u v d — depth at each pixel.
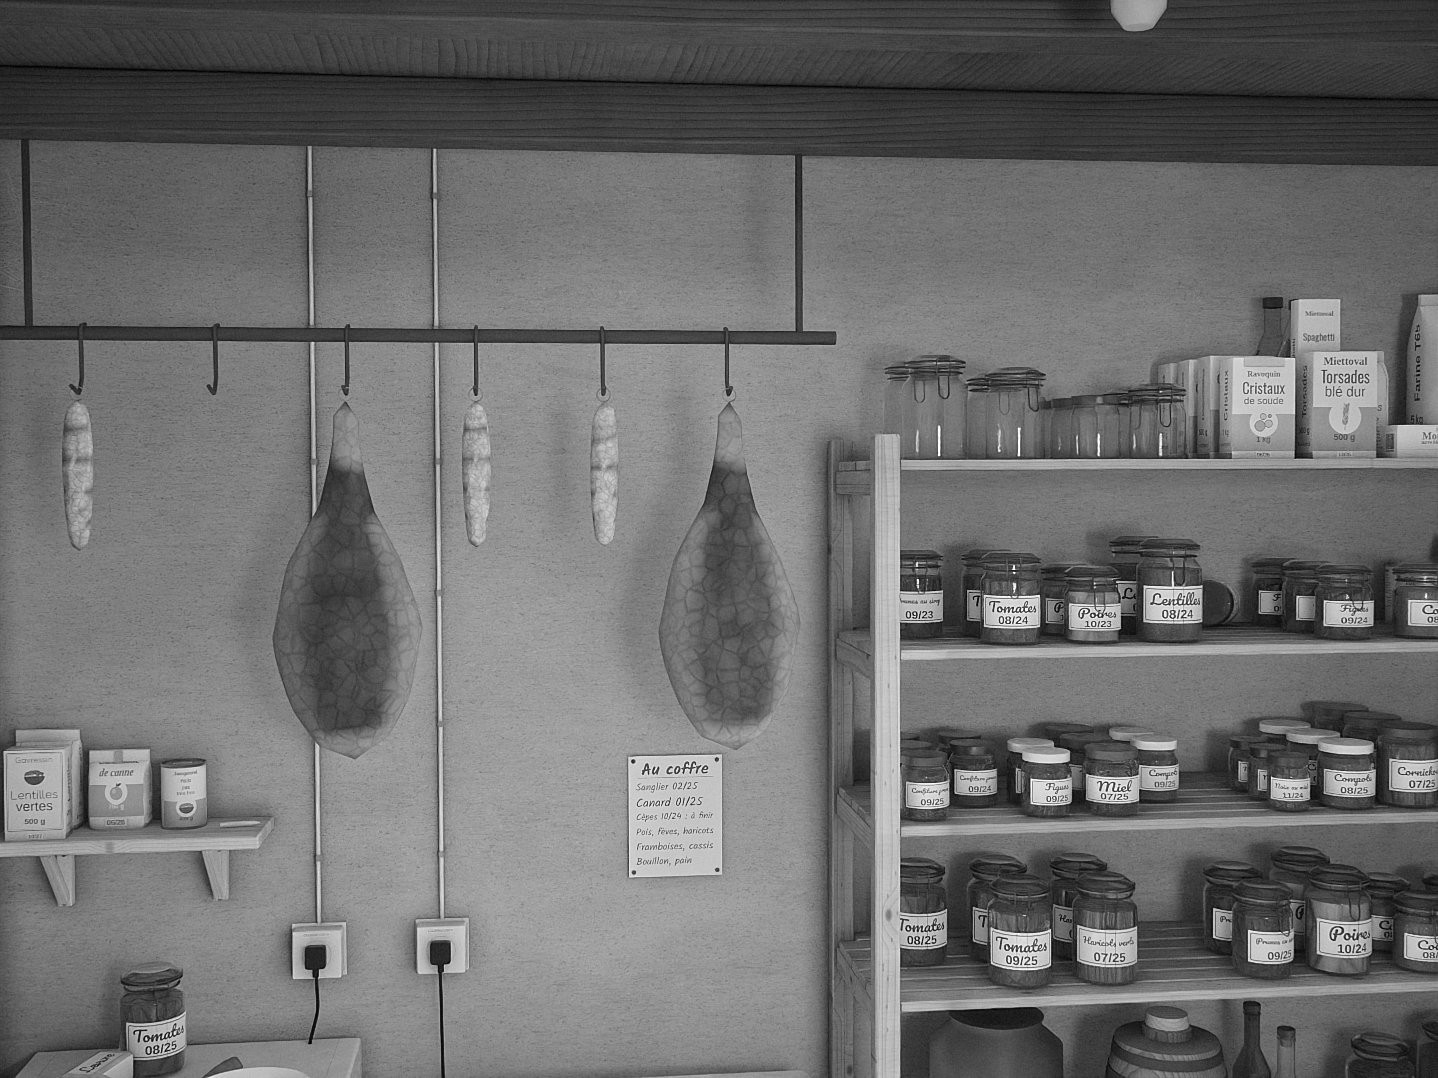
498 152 2.828
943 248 2.925
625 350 2.865
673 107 2.491
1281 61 2.387
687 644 2.501
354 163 2.802
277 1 1.781
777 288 2.892
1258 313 2.996
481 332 2.529
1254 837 3.029
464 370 2.835
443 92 2.451
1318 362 2.612
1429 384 2.871
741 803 2.917
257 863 2.824
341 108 2.435
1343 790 2.638
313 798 2.831
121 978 2.645
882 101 2.527
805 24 1.848
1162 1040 2.652
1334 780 2.646
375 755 2.840
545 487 2.858
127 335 2.469
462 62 2.369
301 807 2.829
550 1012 2.891
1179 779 2.912
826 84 2.509
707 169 2.870
